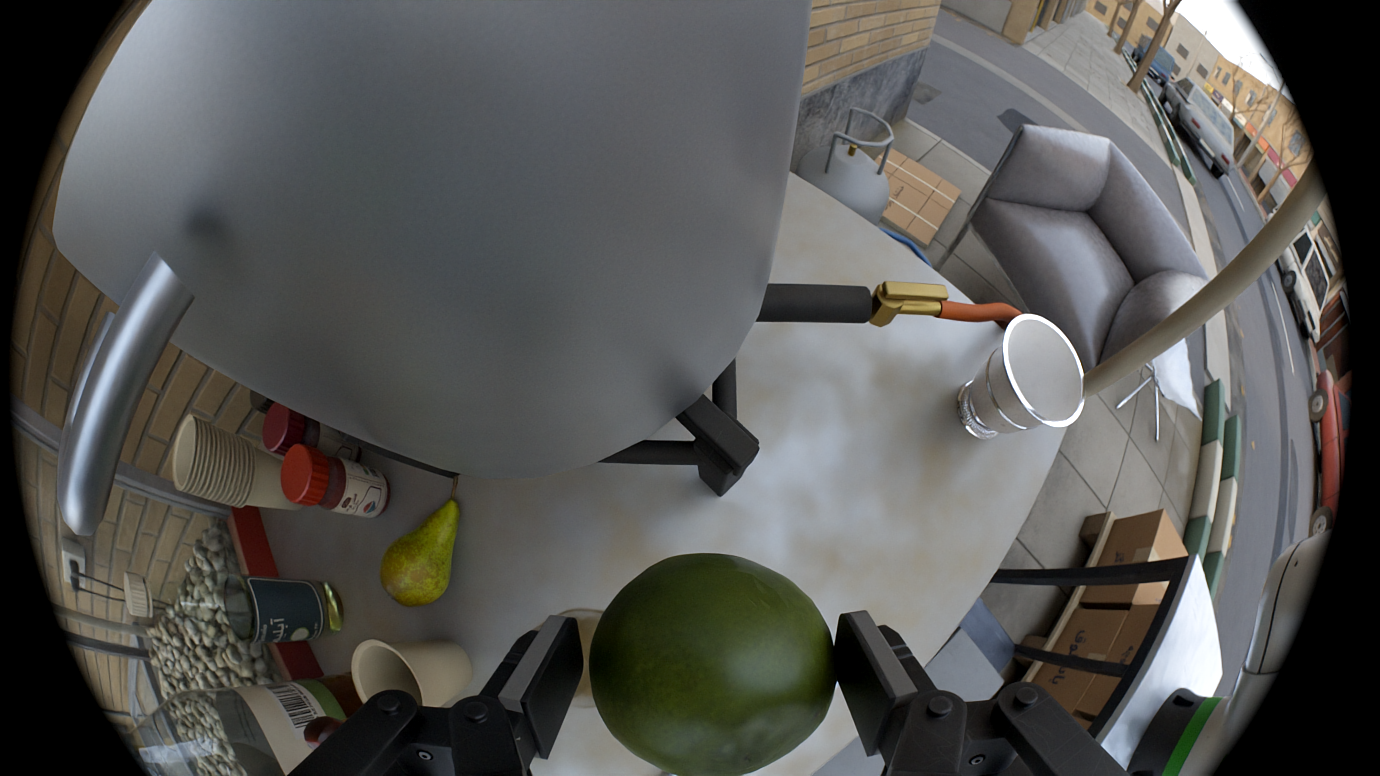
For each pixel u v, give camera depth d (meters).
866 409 0.313
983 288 1.326
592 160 0.055
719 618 0.082
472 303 0.064
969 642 0.618
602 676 0.082
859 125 1.499
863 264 0.370
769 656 0.075
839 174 0.992
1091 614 0.621
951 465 0.287
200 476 0.172
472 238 0.053
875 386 0.321
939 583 0.251
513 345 0.080
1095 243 0.801
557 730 0.070
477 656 0.252
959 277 1.351
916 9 1.048
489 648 0.255
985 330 0.333
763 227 0.124
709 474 0.237
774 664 0.073
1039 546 0.930
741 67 0.060
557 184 0.054
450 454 0.125
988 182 0.935
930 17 1.154
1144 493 0.897
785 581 0.102
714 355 0.160
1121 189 0.724
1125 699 0.134
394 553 0.236
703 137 0.067
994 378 0.243
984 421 0.268
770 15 0.055
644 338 0.108
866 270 0.367
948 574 0.253
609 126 0.052
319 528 0.297
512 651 0.081
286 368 0.057
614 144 0.055
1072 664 0.435
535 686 0.065
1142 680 0.131
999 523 0.262
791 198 0.410
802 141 1.288
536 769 0.208
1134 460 0.963
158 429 0.293
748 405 0.323
